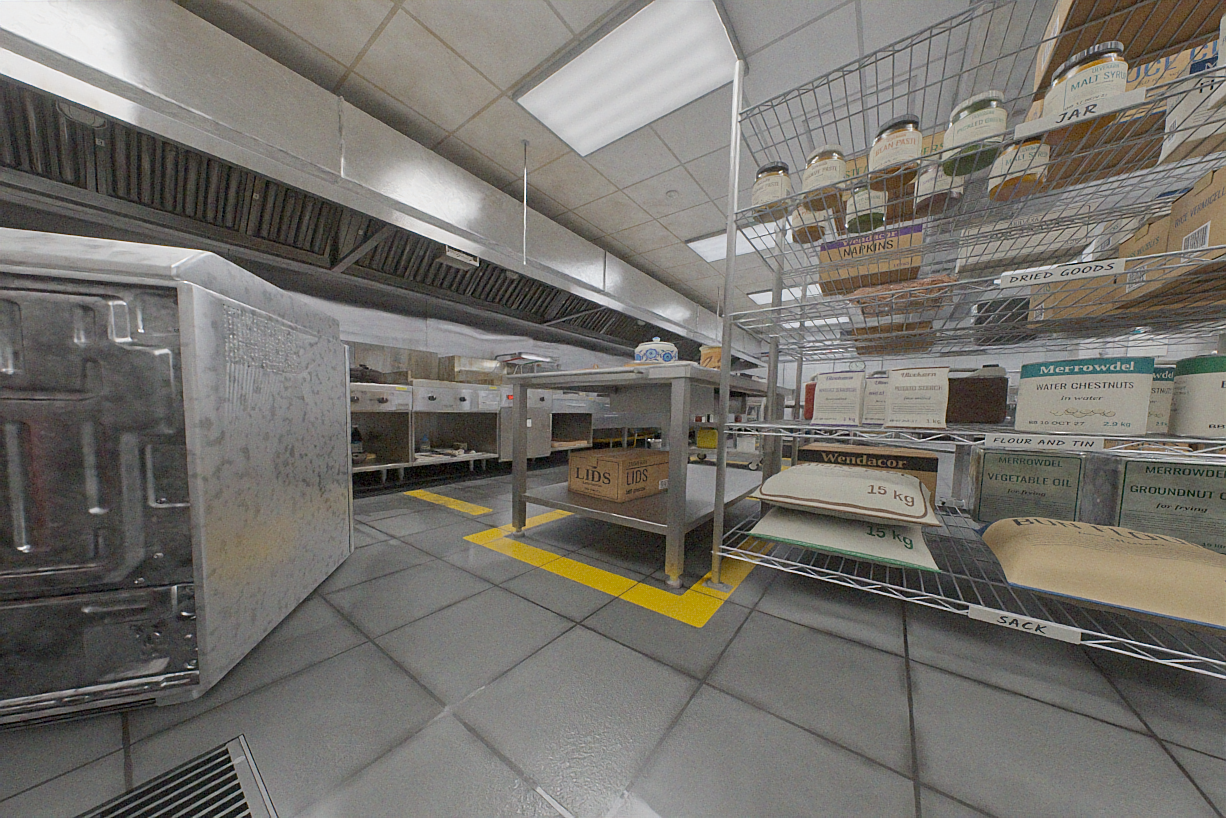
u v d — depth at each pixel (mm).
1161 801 466
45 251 501
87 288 528
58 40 1397
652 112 2344
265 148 1901
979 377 1304
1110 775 499
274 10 1810
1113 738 556
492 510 1744
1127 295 826
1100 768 509
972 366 6890
